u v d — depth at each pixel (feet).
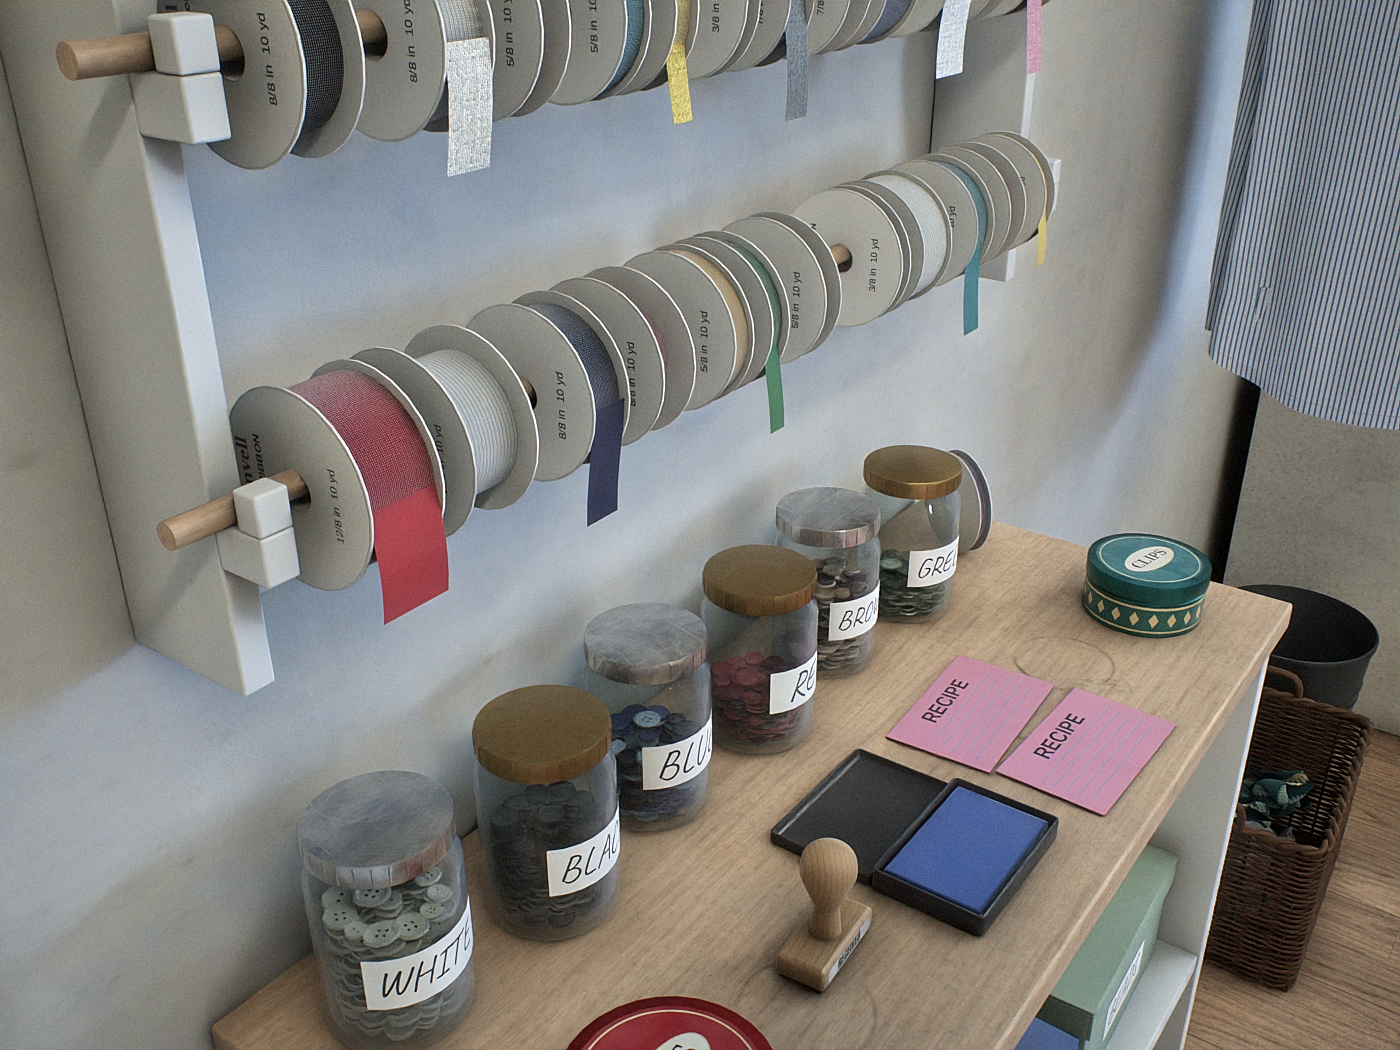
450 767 2.689
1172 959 4.106
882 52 3.330
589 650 2.639
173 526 1.651
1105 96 4.635
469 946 2.287
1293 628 7.340
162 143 1.548
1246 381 7.544
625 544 2.983
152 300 1.632
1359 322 4.875
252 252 1.993
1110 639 3.450
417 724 2.573
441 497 1.836
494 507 2.074
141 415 1.748
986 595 3.656
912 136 3.573
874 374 3.762
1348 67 4.614
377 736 2.491
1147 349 5.834
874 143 3.418
